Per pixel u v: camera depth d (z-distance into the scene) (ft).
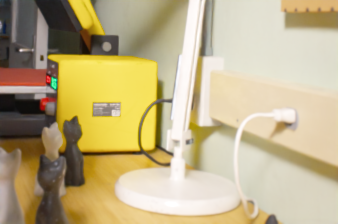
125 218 2.712
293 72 2.726
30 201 2.914
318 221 2.508
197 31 3.175
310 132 2.376
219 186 3.016
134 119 3.943
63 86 3.810
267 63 2.950
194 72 3.138
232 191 2.950
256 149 3.026
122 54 5.404
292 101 2.506
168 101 3.467
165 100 3.463
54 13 4.884
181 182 3.016
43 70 5.387
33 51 7.085
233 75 3.043
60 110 3.813
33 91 4.317
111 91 3.897
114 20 5.703
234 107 3.008
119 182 3.044
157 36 4.515
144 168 3.661
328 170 2.454
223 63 3.420
